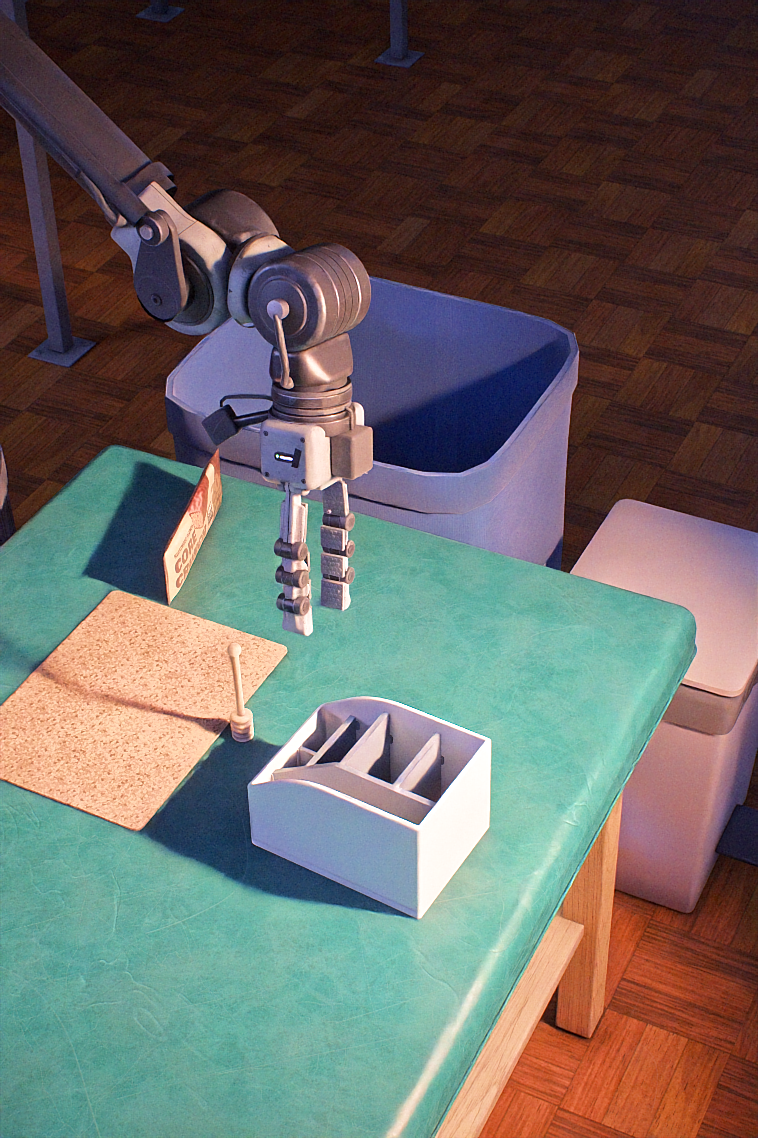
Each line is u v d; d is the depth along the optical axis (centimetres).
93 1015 145.3
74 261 363.5
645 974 225.0
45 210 318.6
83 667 176.9
